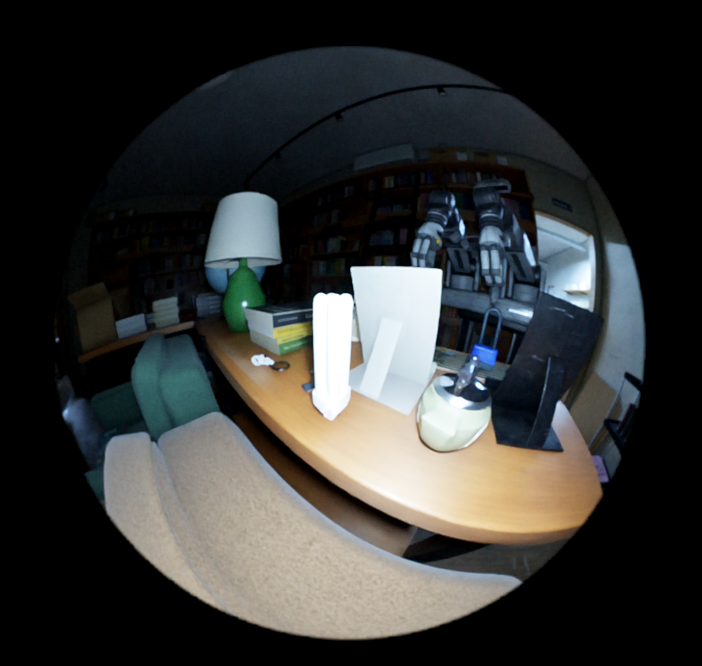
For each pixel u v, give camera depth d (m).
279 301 2.914
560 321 0.085
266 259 0.557
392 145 1.134
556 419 0.116
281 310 0.330
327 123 0.806
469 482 0.090
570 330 0.078
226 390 0.776
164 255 1.471
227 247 0.322
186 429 0.152
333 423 0.169
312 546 0.069
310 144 1.157
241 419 0.808
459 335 0.945
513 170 0.514
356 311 0.428
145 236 1.017
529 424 0.127
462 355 0.365
